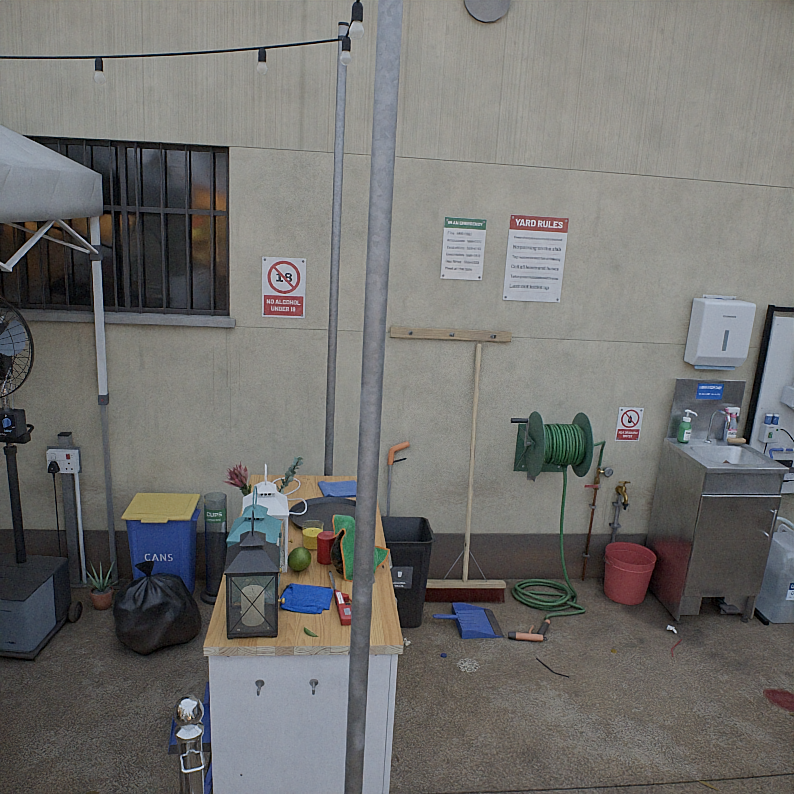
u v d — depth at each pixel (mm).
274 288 3343
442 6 3092
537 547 3863
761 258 3568
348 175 3245
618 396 3687
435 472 3691
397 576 3279
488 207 3353
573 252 3456
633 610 3642
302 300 3373
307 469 3610
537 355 3578
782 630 3518
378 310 1251
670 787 2475
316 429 3558
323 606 1926
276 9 3024
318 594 1968
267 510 1943
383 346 1278
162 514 3257
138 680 2880
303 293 3364
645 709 2885
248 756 1844
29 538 3537
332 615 1899
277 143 3174
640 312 3576
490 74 3192
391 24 1127
